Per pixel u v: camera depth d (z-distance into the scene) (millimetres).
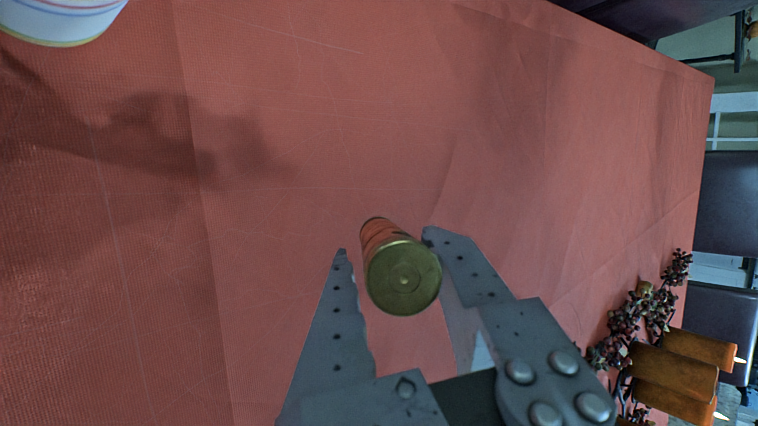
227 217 211
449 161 342
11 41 144
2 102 145
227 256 213
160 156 184
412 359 341
